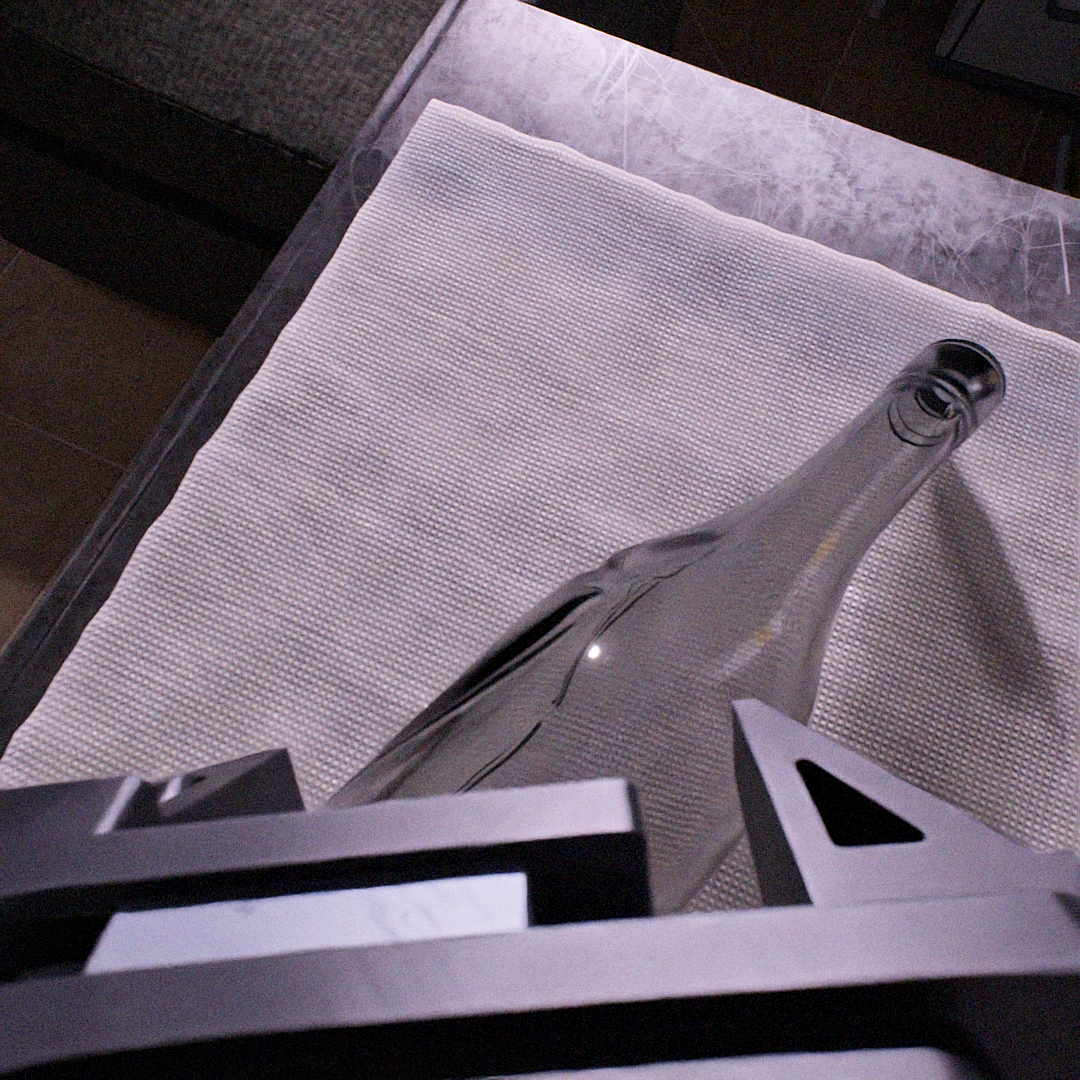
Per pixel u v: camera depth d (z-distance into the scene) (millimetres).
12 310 1226
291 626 243
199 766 230
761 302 285
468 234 290
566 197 297
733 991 64
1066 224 301
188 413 267
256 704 236
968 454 268
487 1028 66
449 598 248
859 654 246
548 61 320
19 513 1125
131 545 252
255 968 71
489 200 295
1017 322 286
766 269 289
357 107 750
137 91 779
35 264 1253
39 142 928
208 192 844
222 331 1135
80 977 73
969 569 255
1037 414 273
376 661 240
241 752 231
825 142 311
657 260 289
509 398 270
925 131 1394
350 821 85
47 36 785
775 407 272
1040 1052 67
